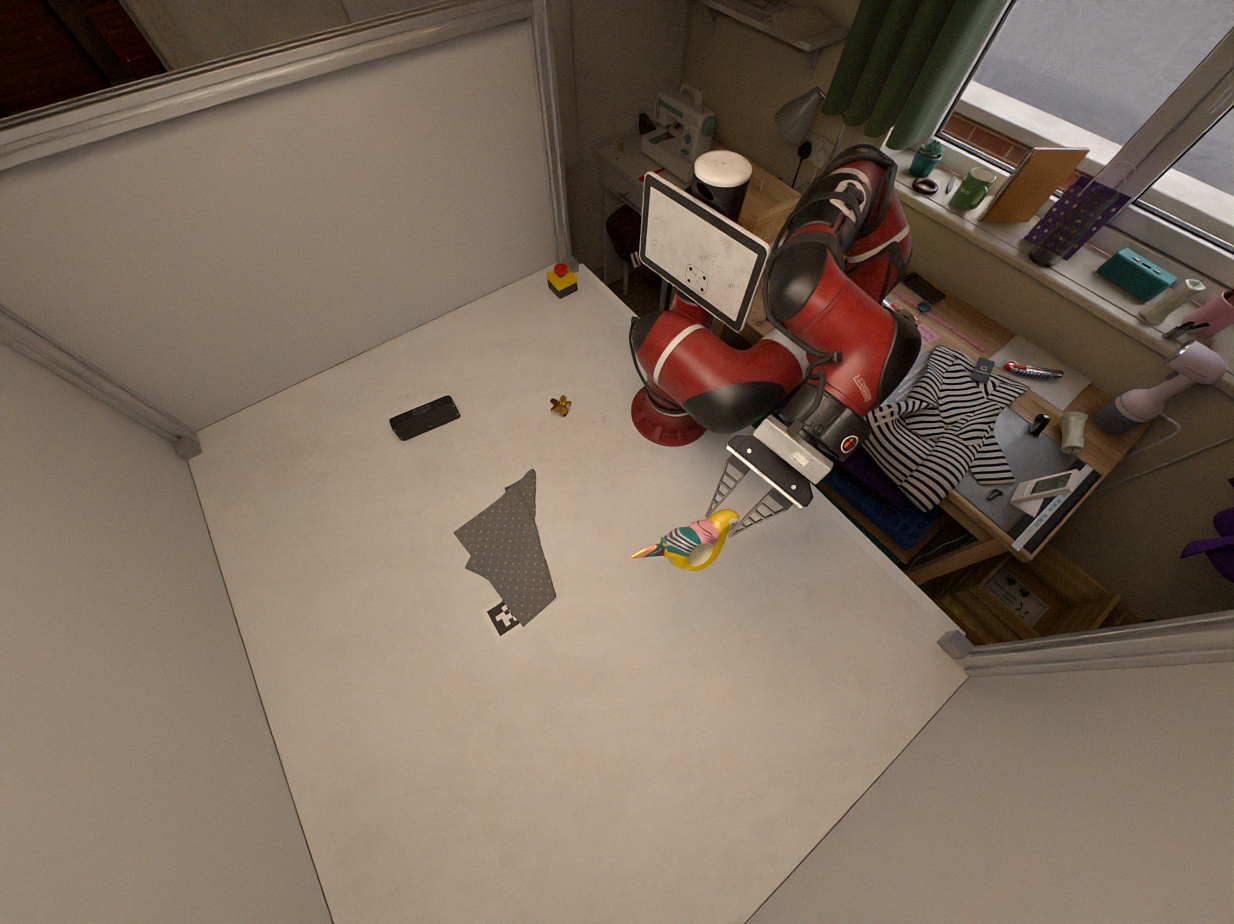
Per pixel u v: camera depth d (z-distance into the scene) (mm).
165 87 660
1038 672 711
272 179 849
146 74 3553
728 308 725
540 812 757
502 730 814
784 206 1535
